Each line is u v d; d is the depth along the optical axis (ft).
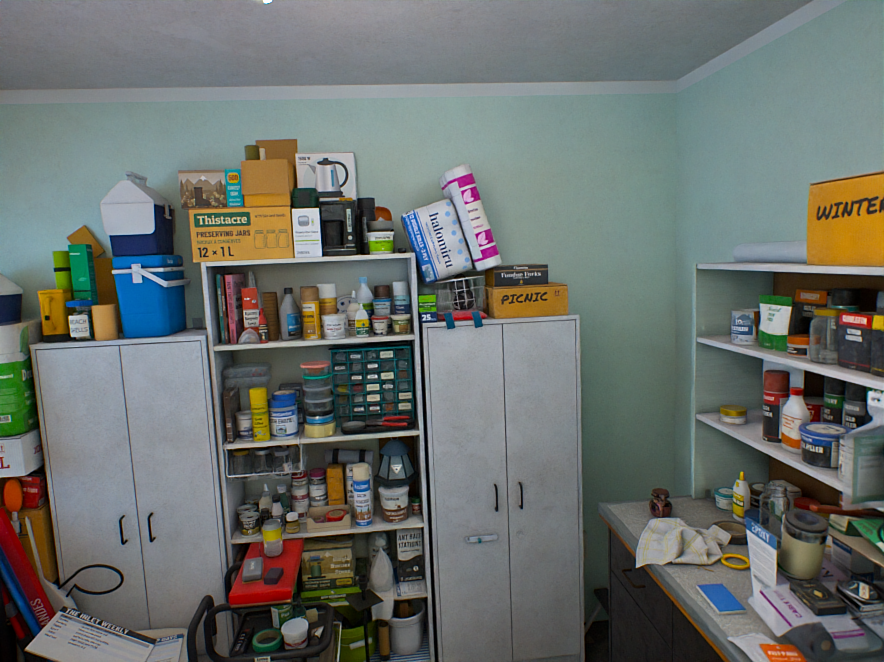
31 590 6.983
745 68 6.953
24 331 7.043
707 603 4.808
